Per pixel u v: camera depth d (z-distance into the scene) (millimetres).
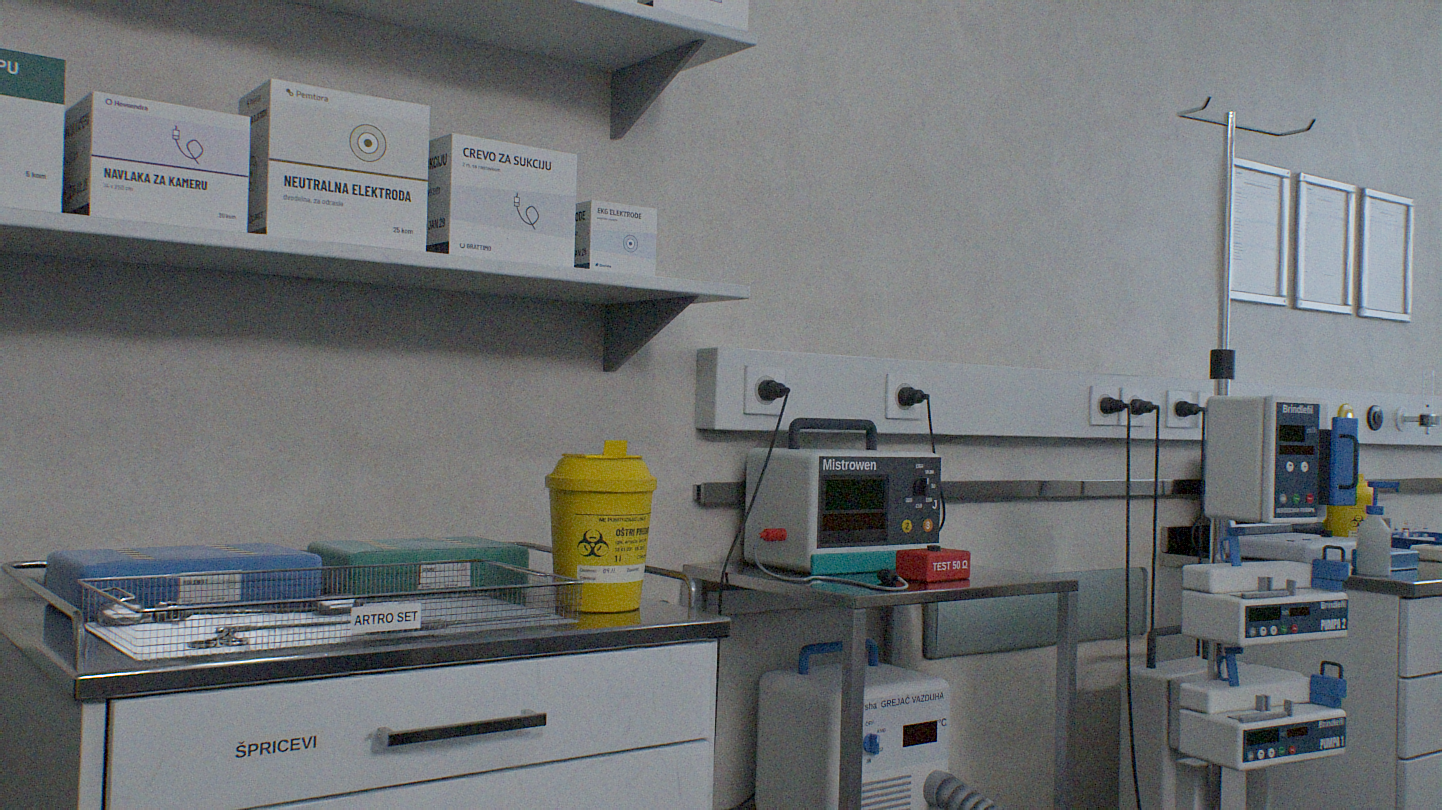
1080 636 2838
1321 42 3423
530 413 2068
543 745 1433
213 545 1664
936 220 2599
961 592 2018
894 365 2453
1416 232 3725
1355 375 3540
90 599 1440
